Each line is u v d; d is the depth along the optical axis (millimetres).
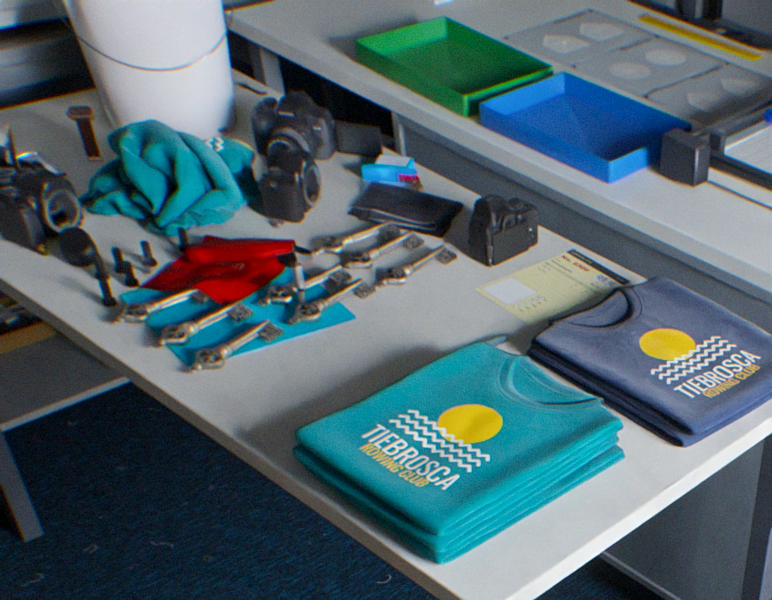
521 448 1526
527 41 2496
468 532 1445
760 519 1982
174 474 2822
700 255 1935
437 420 1559
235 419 1630
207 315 1778
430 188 2170
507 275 1963
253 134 2274
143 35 2073
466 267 1973
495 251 1964
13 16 2286
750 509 2165
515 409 1586
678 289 1881
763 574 2046
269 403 1662
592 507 1539
